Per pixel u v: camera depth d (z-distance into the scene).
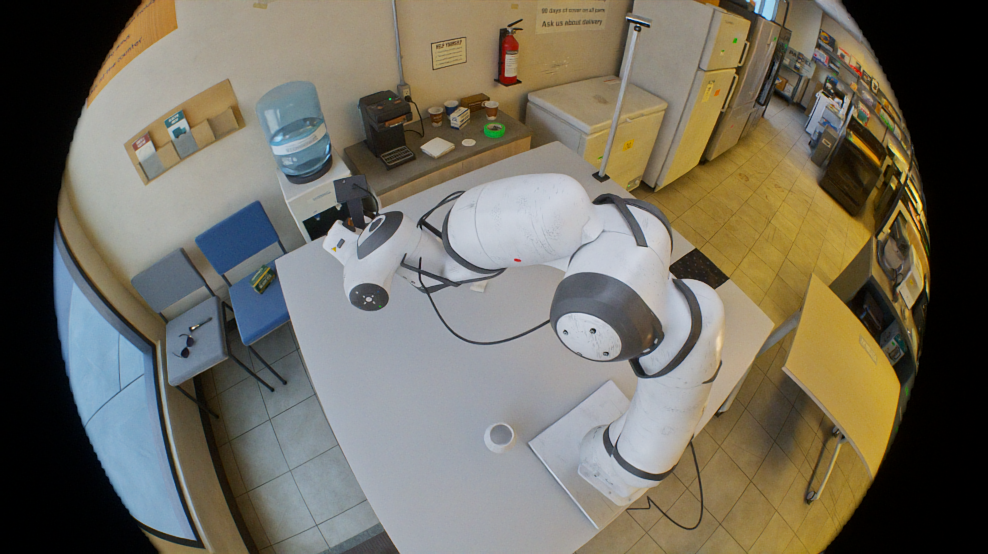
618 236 0.342
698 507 1.324
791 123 4.589
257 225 1.510
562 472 0.741
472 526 0.668
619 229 0.350
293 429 1.570
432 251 0.607
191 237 1.370
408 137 1.736
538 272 1.138
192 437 1.239
